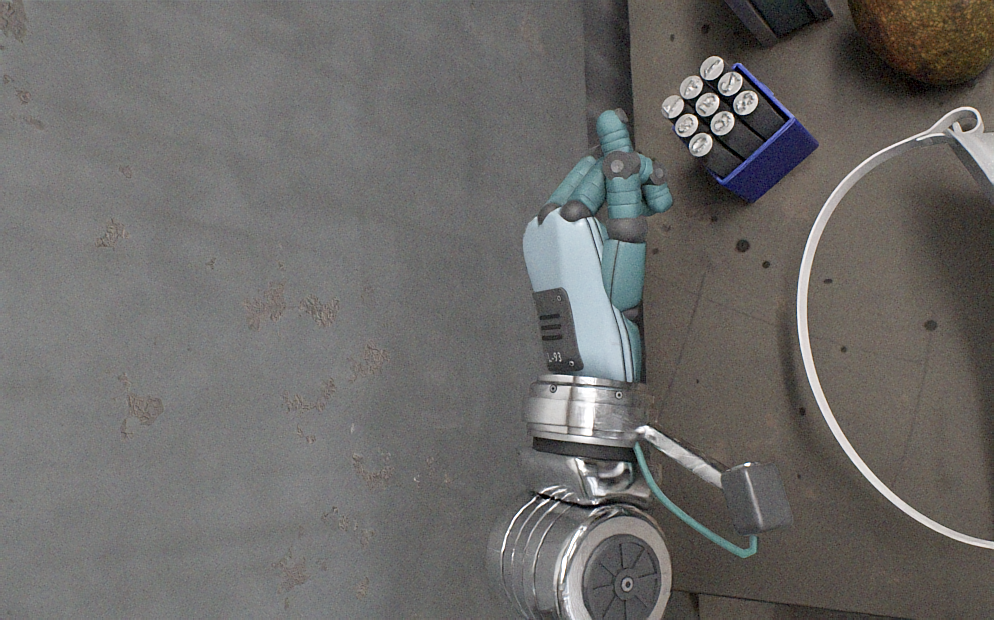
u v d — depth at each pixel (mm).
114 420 305
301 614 366
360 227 423
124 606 300
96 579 293
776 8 424
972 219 385
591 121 904
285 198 384
